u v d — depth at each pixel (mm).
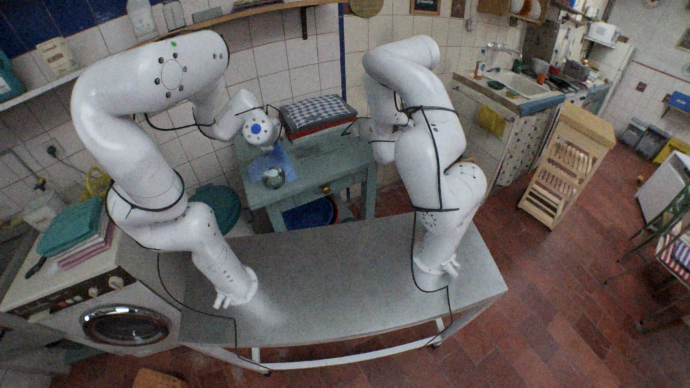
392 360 1087
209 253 434
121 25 578
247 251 697
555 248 1475
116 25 567
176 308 858
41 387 669
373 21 1104
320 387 988
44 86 419
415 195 435
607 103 2652
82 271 519
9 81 380
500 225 1681
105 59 185
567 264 1361
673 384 634
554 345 987
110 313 620
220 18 635
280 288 616
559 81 1686
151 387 833
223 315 548
